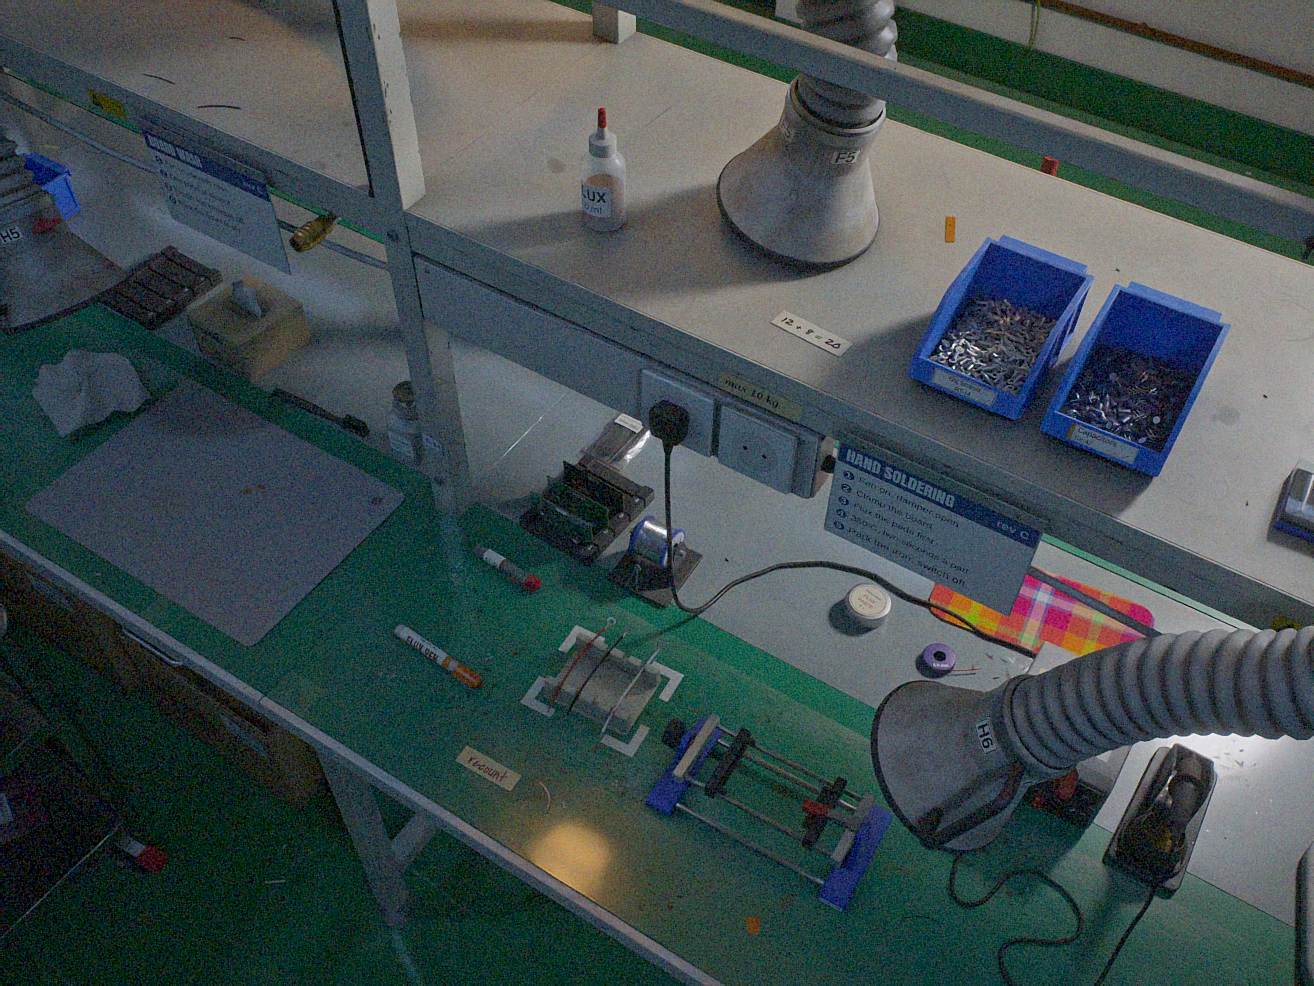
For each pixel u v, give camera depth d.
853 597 1.593
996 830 1.183
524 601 1.608
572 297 1.246
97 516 1.681
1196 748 1.489
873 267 1.257
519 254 1.260
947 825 1.150
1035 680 1.093
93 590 1.606
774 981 1.302
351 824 1.869
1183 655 0.975
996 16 3.755
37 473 1.732
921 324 1.203
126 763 2.330
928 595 1.627
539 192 1.327
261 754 2.142
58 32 1.515
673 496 1.728
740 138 1.398
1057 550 1.679
